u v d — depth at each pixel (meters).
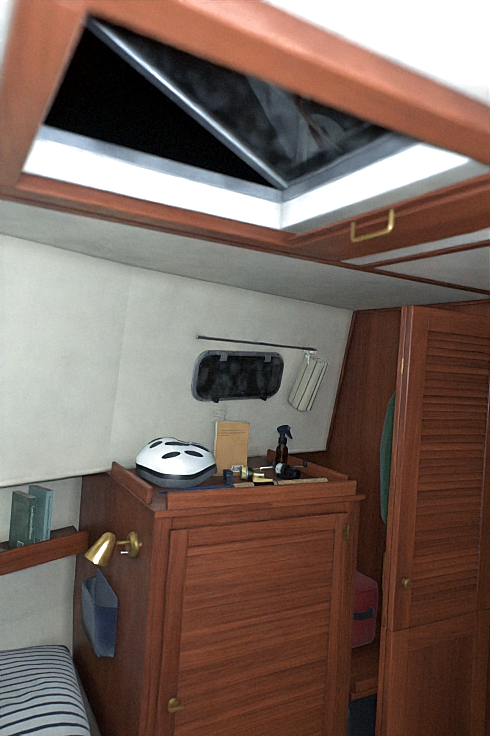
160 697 1.347
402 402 1.528
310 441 2.448
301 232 1.094
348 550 1.663
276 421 2.258
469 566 1.682
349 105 0.506
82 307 1.538
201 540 1.388
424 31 0.440
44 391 1.509
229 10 0.395
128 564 1.496
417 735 1.587
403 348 1.538
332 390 2.464
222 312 1.918
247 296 1.978
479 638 1.705
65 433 1.598
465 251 1.169
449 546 1.635
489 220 0.837
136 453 1.820
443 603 1.619
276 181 1.093
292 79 0.467
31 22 0.416
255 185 1.041
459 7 0.410
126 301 1.653
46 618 1.959
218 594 1.423
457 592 1.656
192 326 1.845
